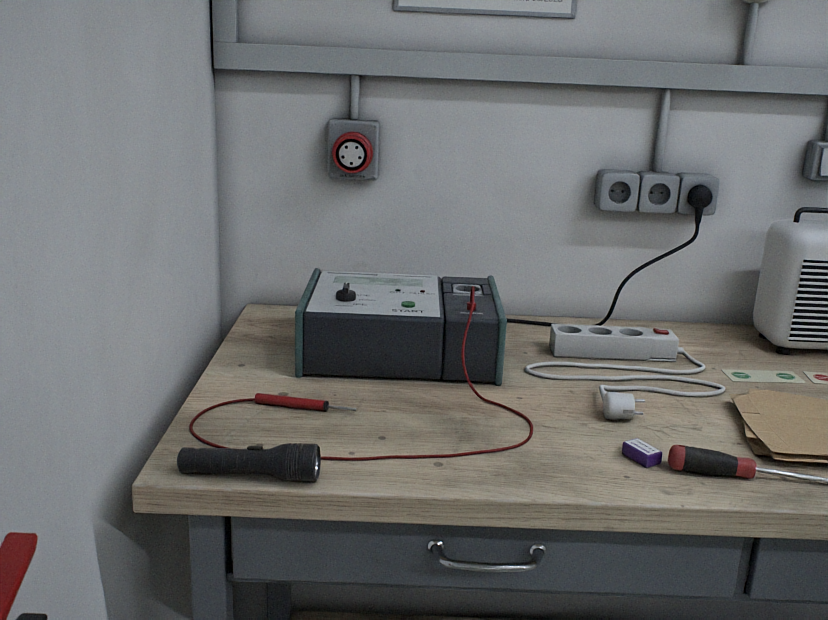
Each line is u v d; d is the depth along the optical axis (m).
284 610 1.761
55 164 0.869
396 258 1.631
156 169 1.210
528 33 1.506
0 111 0.750
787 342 1.490
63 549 0.932
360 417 1.191
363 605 1.867
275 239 1.620
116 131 1.042
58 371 0.898
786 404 1.256
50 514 0.893
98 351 1.012
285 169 1.580
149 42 1.155
